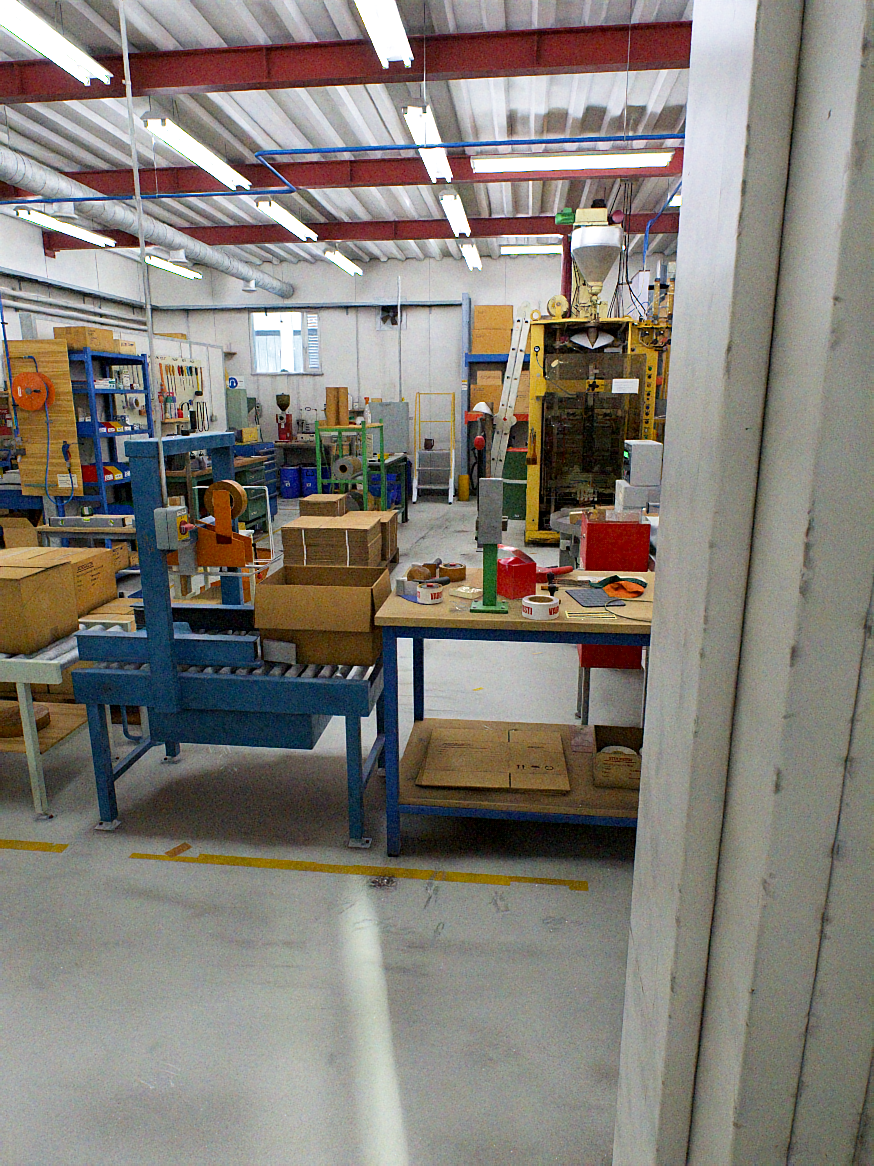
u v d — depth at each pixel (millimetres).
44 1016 1832
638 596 2473
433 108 5357
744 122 224
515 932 2124
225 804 2800
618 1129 516
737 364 238
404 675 4109
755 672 244
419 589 2382
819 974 236
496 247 10194
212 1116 1576
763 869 231
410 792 2464
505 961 2014
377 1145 1514
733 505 249
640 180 7133
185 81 4431
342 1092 1631
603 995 1897
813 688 214
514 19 4097
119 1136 1532
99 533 4186
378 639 2584
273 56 4343
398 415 8936
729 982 264
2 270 8001
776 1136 253
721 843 279
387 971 1979
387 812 2435
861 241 185
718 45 313
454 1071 1682
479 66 4233
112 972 1975
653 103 5158
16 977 1957
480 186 7175
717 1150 273
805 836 225
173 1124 1558
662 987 313
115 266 10608
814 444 199
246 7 3961
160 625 2366
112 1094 1625
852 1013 238
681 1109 310
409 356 11355
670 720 379
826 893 229
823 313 195
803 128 213
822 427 197
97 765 2578
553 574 2541
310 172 6470
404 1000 1883
